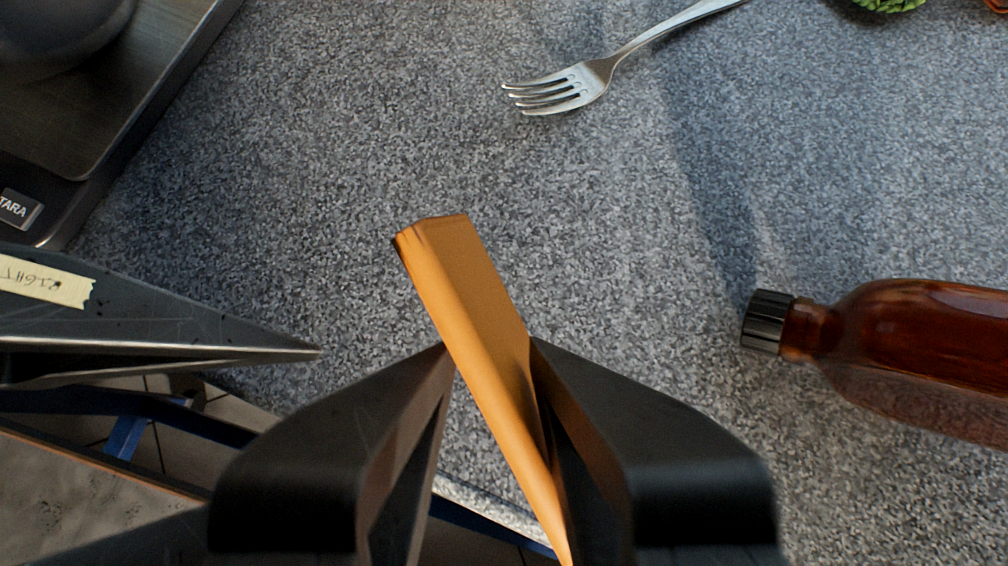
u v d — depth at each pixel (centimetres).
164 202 28.9
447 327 11.8
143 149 29.7
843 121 30.6
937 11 32.7
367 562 7.3
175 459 106.7
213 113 30.3
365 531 7.1
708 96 30.9
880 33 32.2
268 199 29.0
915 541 24.7
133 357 12.9
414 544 10.3
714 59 31.6
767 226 28.8
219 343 12.2
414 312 27.4
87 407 76.9
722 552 6.8
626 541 7.1
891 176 29.7
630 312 27.5
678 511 6.8
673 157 29.9
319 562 6.7
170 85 29.5
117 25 25.8
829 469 25.5
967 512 25.0
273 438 7.9
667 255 28.3
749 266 28.2
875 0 31.7
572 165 29.7
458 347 11.8
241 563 6.7
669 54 31.7
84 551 9.4
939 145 30.2
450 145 29.9
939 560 24.5
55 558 9.1
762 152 30.0
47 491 42.2
